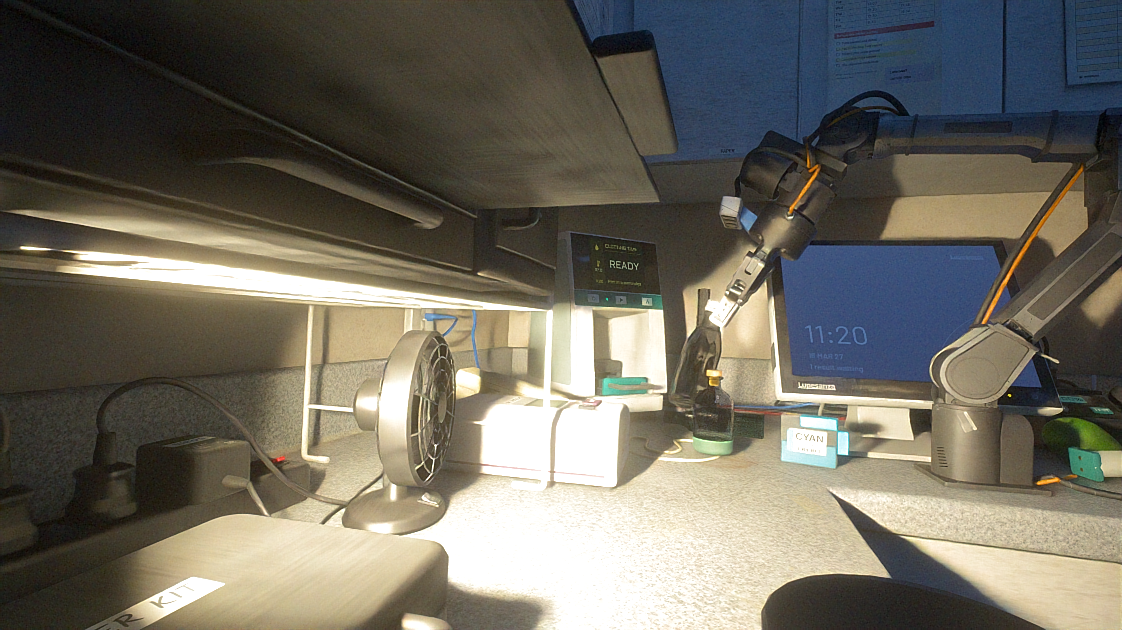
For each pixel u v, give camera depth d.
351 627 0.172
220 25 0.110
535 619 0.287
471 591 0.315
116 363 0.458
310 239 0.175
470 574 0.336
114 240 0.133
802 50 0.855
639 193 0.235
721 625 0.287
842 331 0.751
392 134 0.171
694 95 0.903
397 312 0.864
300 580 0.200
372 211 0.204
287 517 0.420
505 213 0.328
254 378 0.571
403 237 0.224
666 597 0.315
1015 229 1.033
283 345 0.635
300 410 0.636
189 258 0.152
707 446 0.652
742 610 0.303
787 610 0.163
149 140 0.125
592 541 0.393
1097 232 0.534
